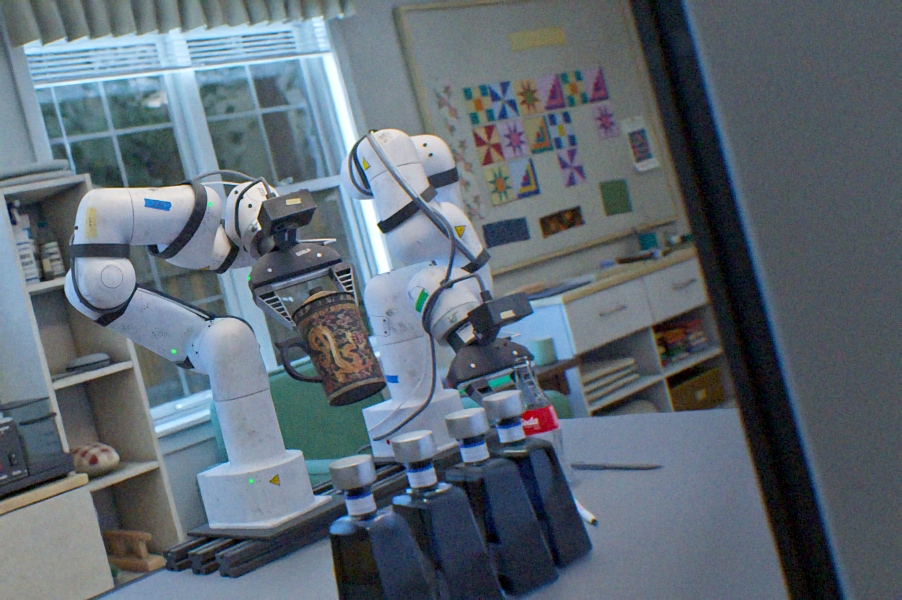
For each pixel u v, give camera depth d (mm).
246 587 1294
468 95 4537
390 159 1505
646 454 1429
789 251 599
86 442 3300
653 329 4738
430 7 4486
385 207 1529
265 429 1455
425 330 1494
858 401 615
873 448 616
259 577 1322
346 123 4201
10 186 2997
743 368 602
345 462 971
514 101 4698
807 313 599
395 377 1660
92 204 1432
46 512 2684
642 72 5335
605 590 986
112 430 3246
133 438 3156
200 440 3557
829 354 605
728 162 587
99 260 1423
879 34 711
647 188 5145
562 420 1786
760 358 594
